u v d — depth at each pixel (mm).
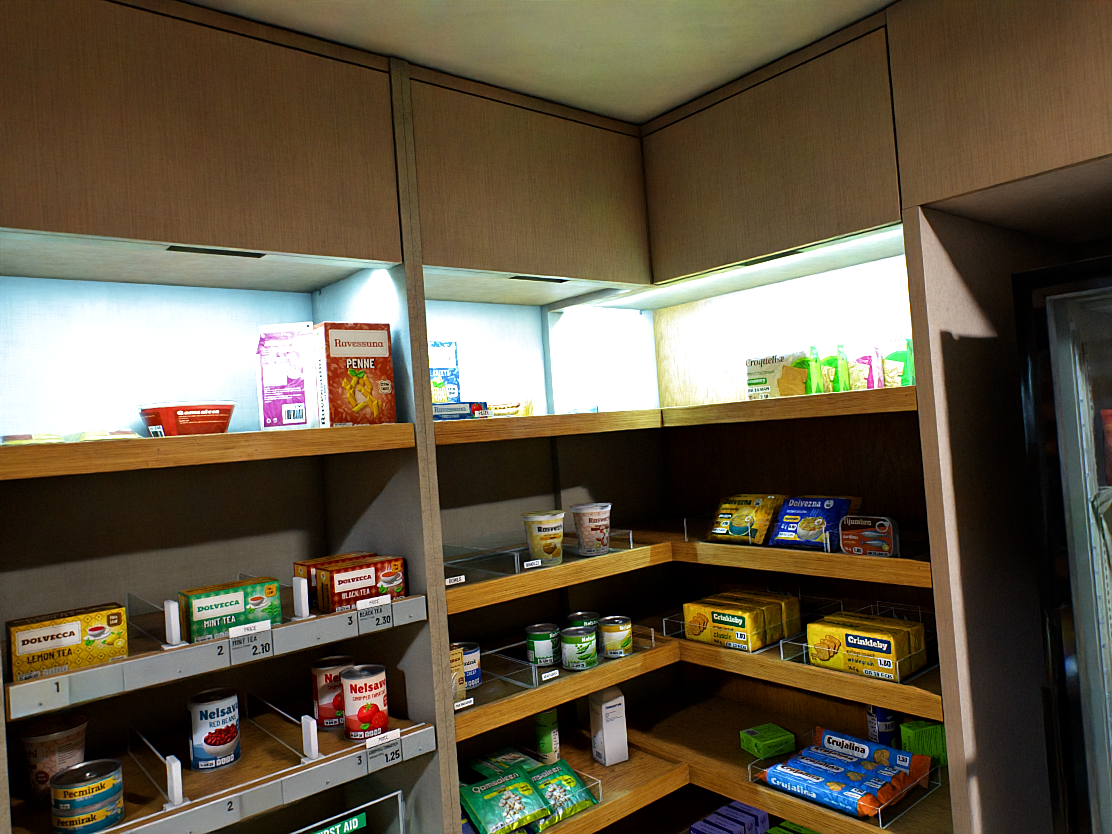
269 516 1600
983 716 1343
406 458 1396
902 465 1764
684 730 1973
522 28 1331
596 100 1647
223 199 1186
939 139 1280
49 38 1053
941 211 1363
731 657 1651
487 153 1508
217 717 1264
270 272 1460
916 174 1311
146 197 1117
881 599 1815
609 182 1714
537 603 2021
